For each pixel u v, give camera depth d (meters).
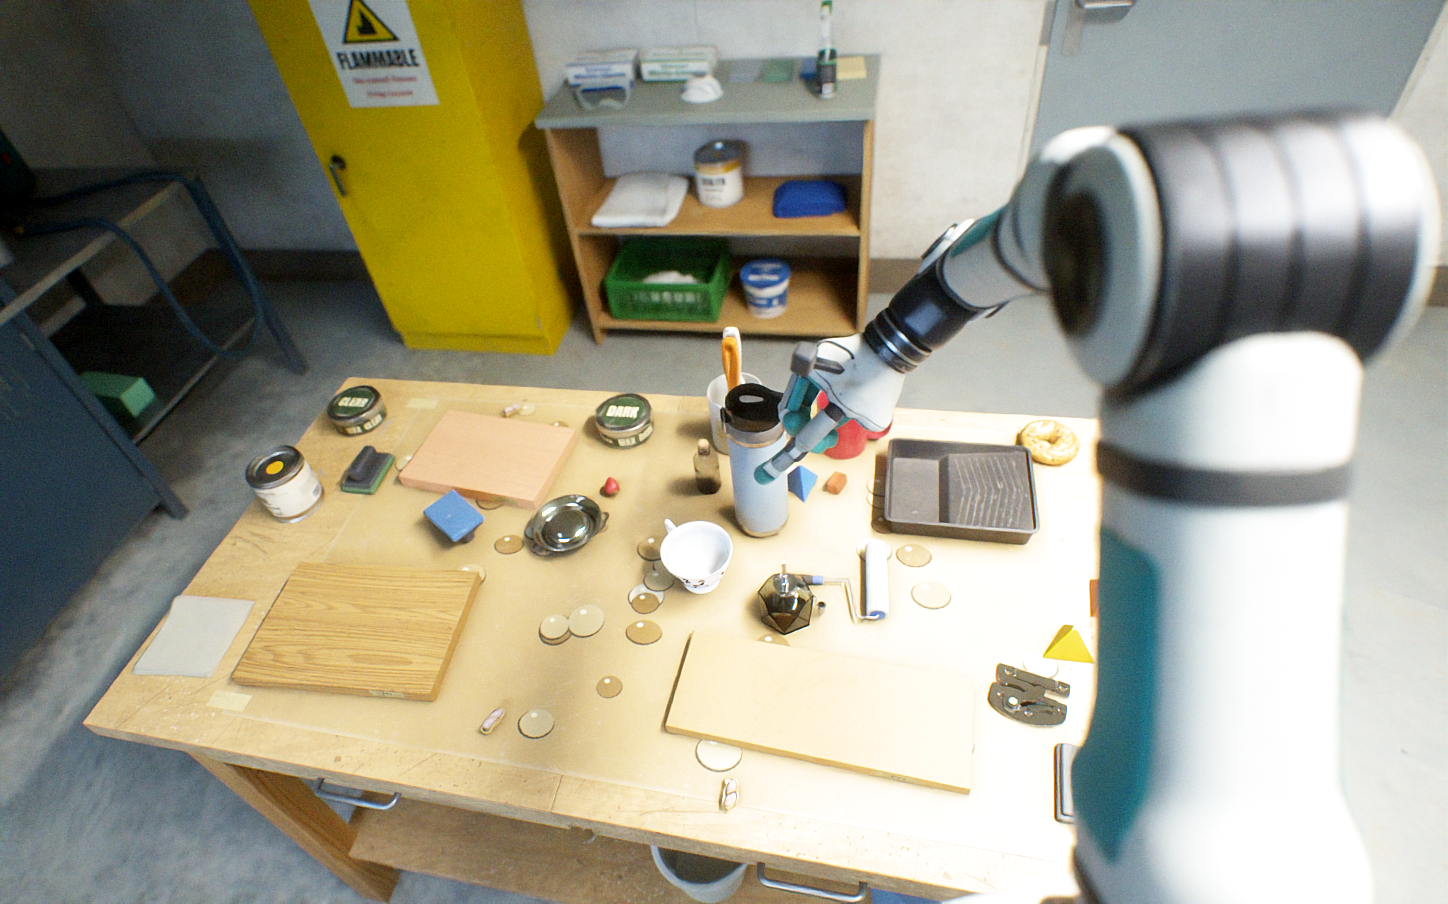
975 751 0.963
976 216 2.824
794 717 1.002
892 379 0.734
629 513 1.299
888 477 1.236
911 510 1.234
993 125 2.599
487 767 1.022
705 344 3.024
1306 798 0.290
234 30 2.941
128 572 2.538
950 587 1.129
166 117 3.272
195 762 2.040
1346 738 1.753
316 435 1.536
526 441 1.416
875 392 0.728
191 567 2.522
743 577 1.183
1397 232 0.255
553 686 1.092
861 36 2.500
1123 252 0.278
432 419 1.528
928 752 0.952
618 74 2.566
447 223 2.734
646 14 2.592
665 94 2.482
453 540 1.250
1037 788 0.925
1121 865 0.314
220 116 3.213
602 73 2.571
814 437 0.740
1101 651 0.344
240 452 2.895
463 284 2.907
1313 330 0.269
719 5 2.526
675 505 1.300
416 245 2.829
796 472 1.271
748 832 0.929
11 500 2.146
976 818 0.909
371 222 2.801
